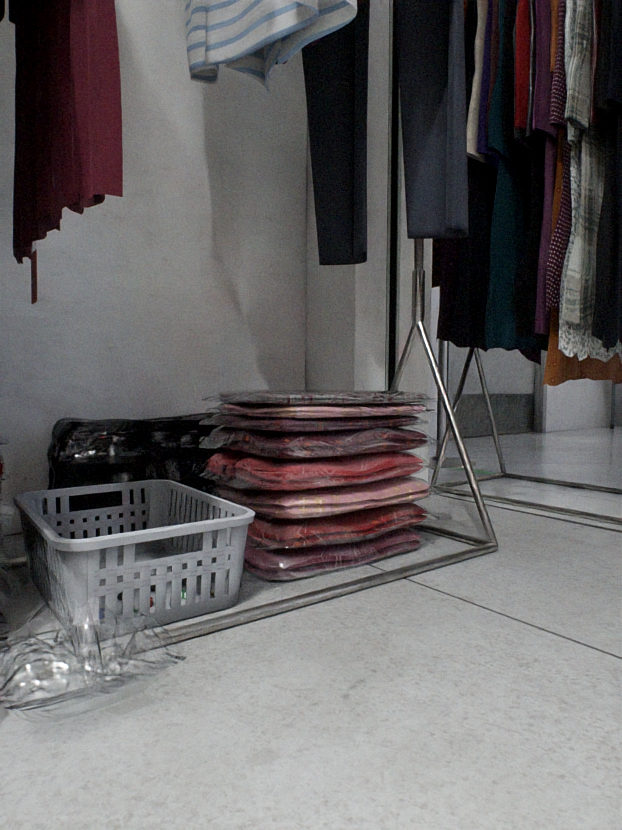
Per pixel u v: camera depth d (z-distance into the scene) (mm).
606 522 1232
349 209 1214
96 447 1025
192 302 1317
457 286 1531
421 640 658
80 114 564
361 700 530
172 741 466
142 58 1212
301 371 1525
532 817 383
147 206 1238
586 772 428
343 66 1197
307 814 386
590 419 4105
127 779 419
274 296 1458
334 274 1425
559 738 471
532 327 1323
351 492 910
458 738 472
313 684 559
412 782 419
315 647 639
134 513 977
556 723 493
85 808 388
